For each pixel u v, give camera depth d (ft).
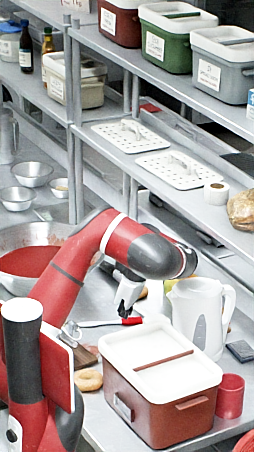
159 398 7.246
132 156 9.231
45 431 6.536
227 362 8.765
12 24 11.342
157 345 7.938
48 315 6.912
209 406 7.667
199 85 7.840
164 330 8.117
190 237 10.959
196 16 8.323
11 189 11.321
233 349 8.882
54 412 6.543
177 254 7.024
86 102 10.180
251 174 11.120
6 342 6.086
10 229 9.912
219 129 21.821
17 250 9.936
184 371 7.643
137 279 8.541
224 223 8.106
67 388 6.110
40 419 6.447
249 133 7.142
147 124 10.007
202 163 9.204
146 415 7.470
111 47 8.781
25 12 18.821
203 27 8.021
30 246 10.028
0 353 6.899
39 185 11.752
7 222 10.882
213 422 7.858
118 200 11.236
